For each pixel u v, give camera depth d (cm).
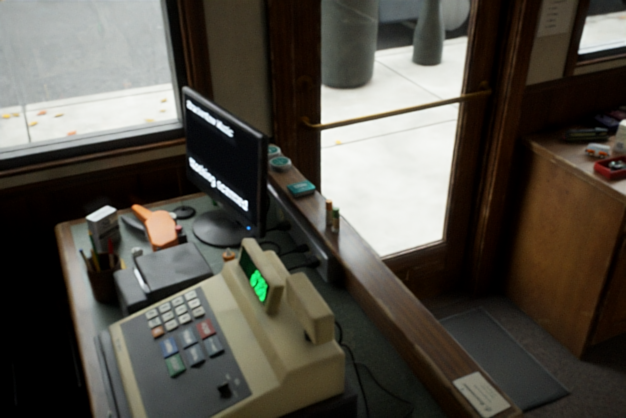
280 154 185.1
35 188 177.1
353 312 144.0
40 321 192.6
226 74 184.9
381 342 135.8
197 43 175.8
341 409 110.4
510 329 270.7
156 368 110.9
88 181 182.8
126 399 109.7
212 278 127.0
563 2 226.8
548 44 234.3
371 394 123.6
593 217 230.3
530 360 254.7
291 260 161.2
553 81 244.6
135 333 119.0
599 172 224.9
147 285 132.3
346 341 136.0
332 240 146.7
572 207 238.7
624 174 222.8
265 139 143.1
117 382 113.0
